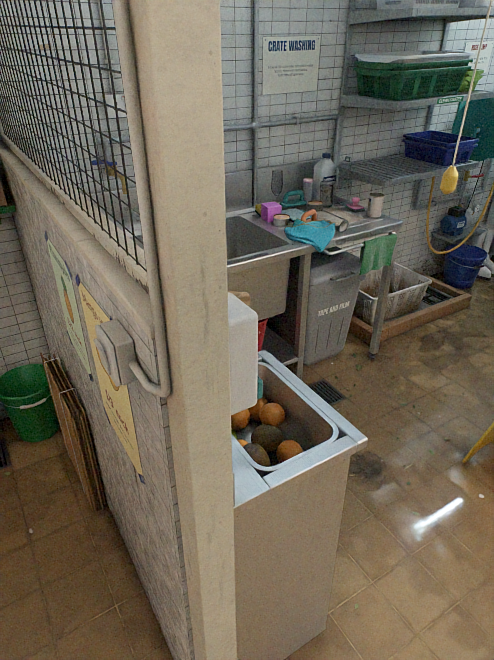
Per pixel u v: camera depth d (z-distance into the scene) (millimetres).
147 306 774
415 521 1932
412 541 1858
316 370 2781
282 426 1355
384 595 1684
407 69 2324
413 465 2177
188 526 903
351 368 2797
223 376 727
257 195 2621
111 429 1341
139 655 1529
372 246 2304
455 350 2955
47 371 1931
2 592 1701
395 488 2068
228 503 881
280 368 1362
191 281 619
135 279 849
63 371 1940
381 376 2733
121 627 1598
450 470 2154
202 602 986
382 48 2652
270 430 1246
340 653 1532
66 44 1880
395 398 2570
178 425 770
